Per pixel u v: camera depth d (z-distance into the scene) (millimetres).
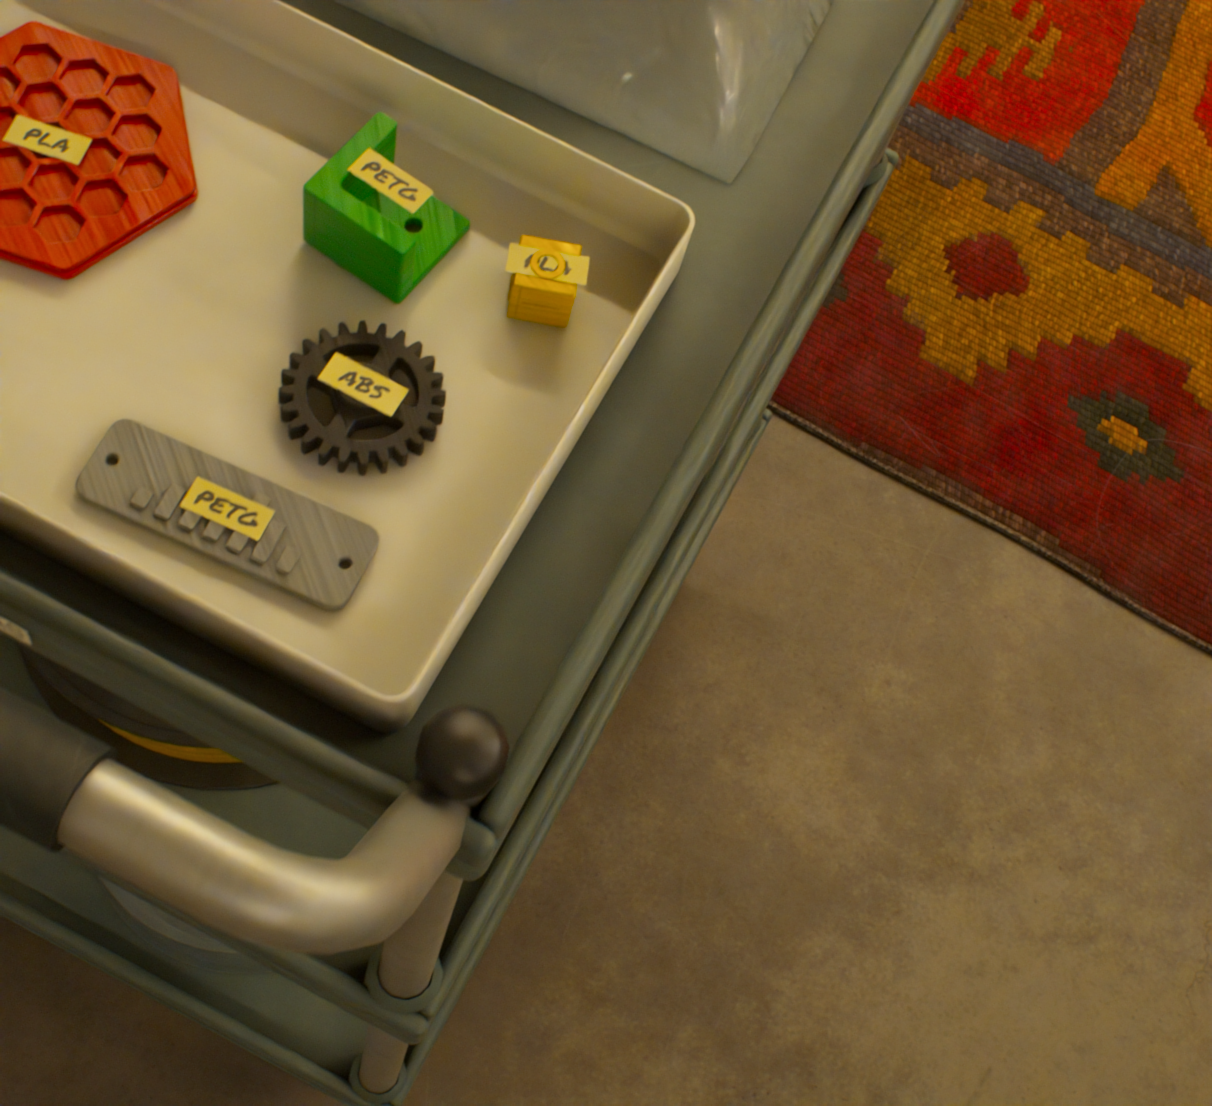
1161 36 1730
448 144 617
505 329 591
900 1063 1287
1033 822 1379
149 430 552
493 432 575
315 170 606
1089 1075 1304
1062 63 1696
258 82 618
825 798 1362
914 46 649
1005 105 1663
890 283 1559
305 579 540
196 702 510
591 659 532
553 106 635
